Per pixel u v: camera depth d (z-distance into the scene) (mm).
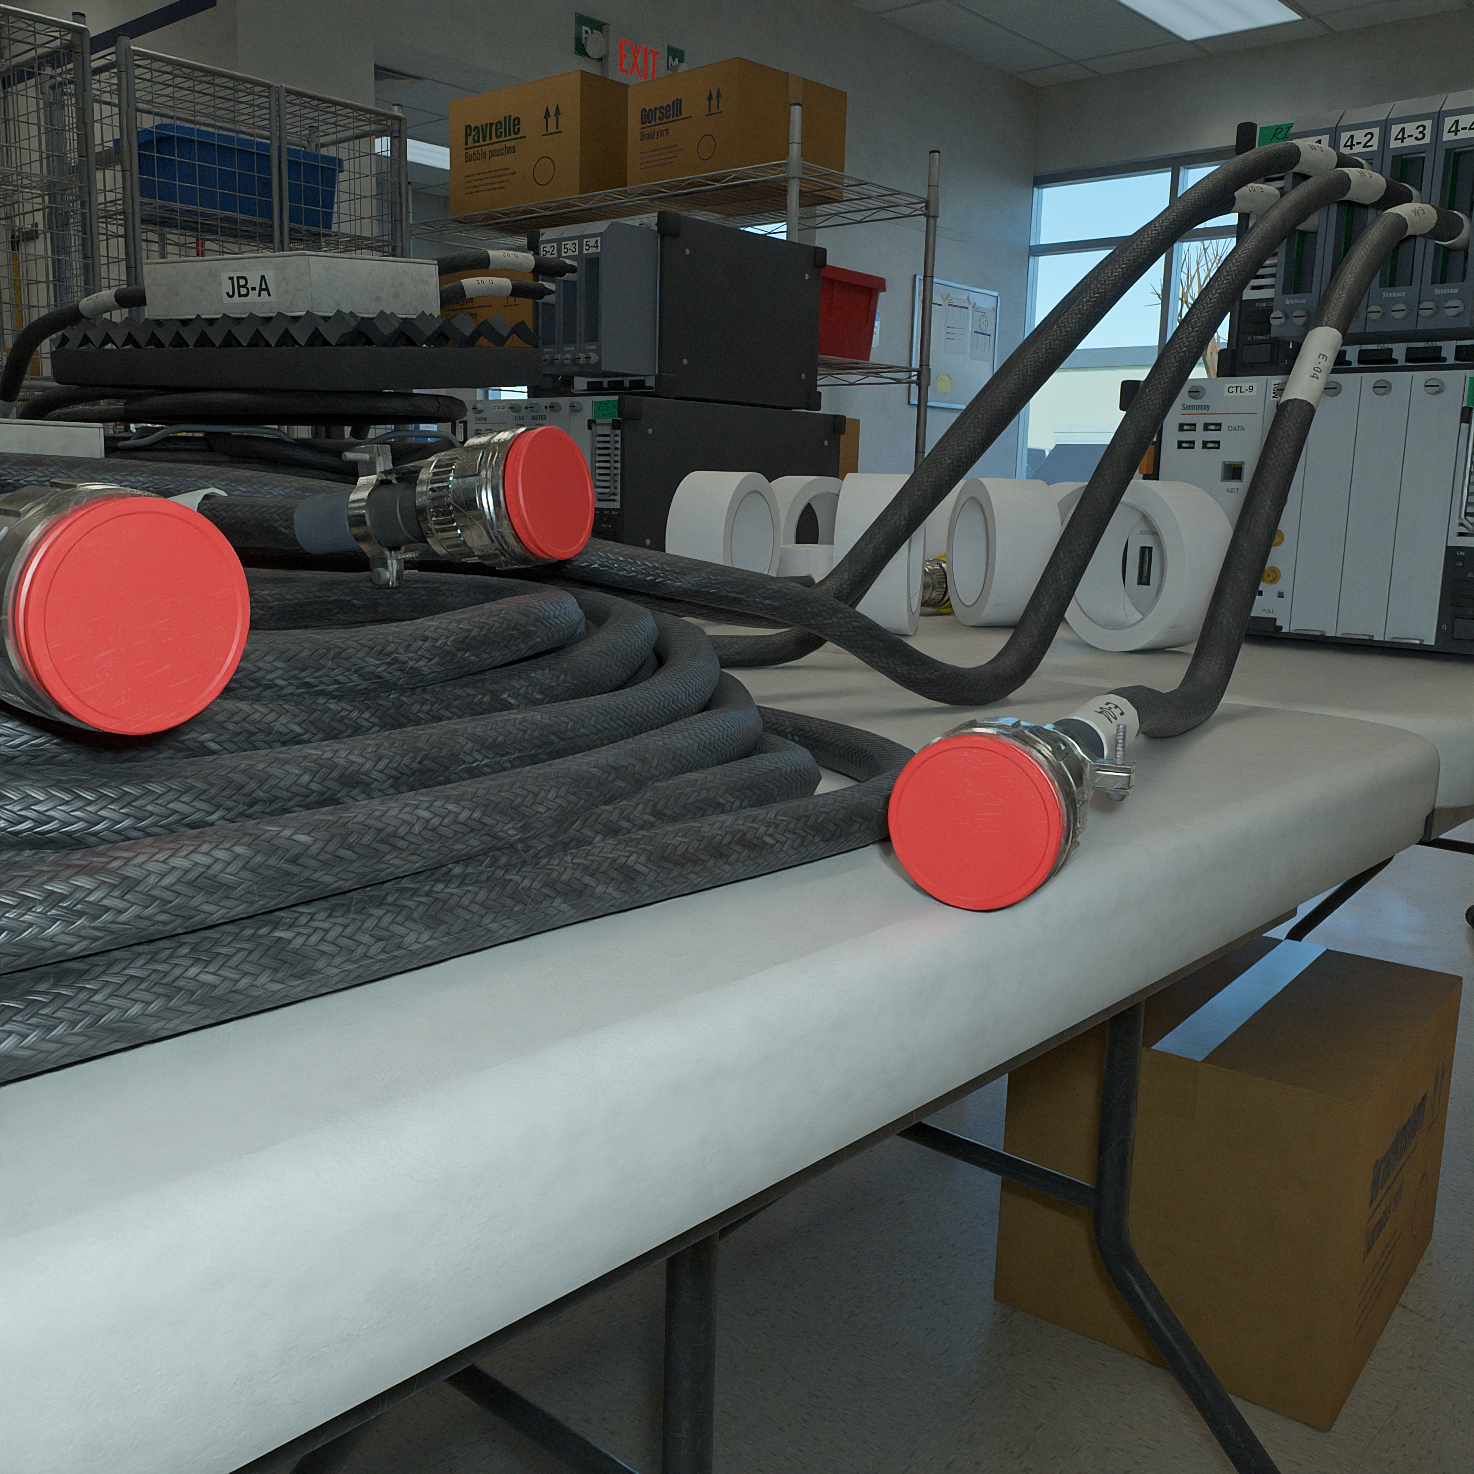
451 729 313
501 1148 224
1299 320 905
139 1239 184
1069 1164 1418
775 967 288
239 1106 218
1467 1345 1437
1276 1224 1299
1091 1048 1388
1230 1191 1321
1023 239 7921
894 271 7090
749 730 413
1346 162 847
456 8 5012
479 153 3628
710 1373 677
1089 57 7275
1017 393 706
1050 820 316
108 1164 199
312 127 3668
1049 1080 1420
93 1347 176
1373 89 6694
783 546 1171
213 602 251
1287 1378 1310
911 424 7373
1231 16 6573
